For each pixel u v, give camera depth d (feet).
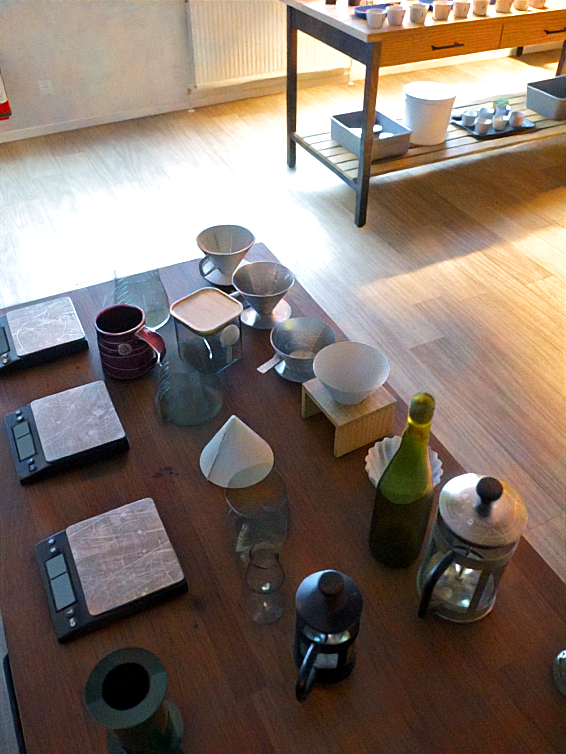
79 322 4.173
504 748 2.376
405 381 8.203
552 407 7.850
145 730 2.380
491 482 2.387
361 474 3.349
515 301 9.465
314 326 3.946
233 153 13.307
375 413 3.366
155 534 2.964
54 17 12.860
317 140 11.842
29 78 13.343
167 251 10.506
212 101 15.351
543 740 2.394
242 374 3.919
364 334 8.904
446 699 2.512
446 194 11.948
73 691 2.538
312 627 2.291
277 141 13.752
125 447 3.447
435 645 2.675
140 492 3.268
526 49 18.426
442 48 9.413
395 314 9.237
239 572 2.933
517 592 2.850
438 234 10.879
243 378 3.892
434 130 11.473
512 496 2.487
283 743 2.397
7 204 11.749
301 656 2.619
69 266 10.197
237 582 2.896
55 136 14.056
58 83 13.652
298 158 13.114
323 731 2.428
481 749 2.375
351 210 11.495
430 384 8.161
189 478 3.333
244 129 14.248
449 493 2.503
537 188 12.142
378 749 2.380
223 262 4.450
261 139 13.834
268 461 3.371
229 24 14.145
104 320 3.867
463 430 7.578
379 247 10.573
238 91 15.497
